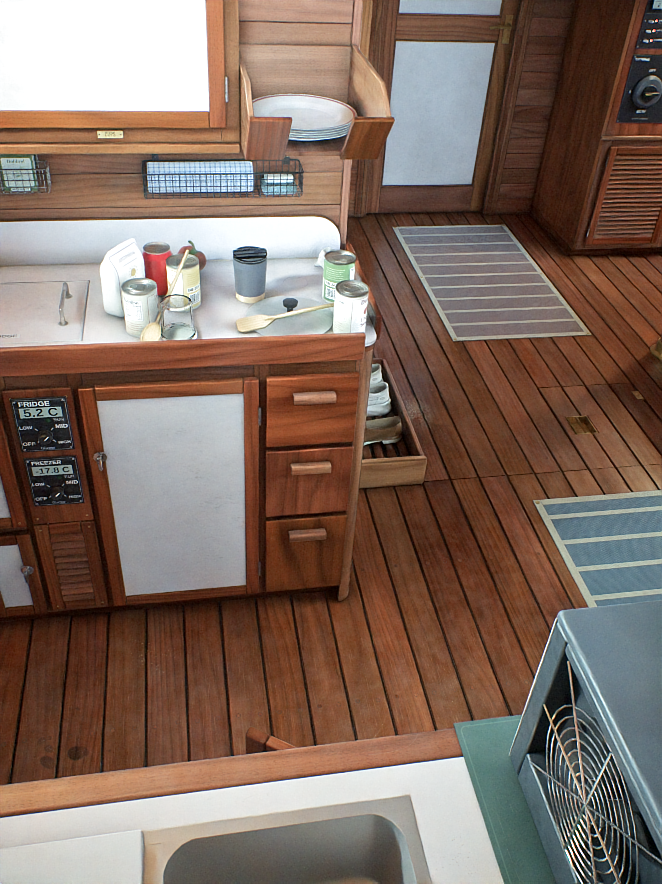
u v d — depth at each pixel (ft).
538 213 15.798
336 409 6.596
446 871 3.136
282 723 7.101
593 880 2.899
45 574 7.221
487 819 3.293
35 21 5.291
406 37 13.880
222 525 7.203
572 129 14.243
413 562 8.678
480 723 3.634
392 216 15.772
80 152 5.852
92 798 3.282
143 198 6.877
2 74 5.449
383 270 13.948
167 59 5.562
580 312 13.168
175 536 7.189
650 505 9.579
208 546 7.334
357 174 15.103
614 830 2.797
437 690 7.451
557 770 3.230
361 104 6.162
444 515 9.270
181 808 3.272
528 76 14.545
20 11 5.242
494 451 10.261
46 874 2.994
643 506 9.558
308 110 6.370
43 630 7.731
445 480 9.746
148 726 7.008
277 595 8.207
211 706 7.193
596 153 13.487
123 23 5.383
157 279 6.580
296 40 6.314
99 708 7.117
